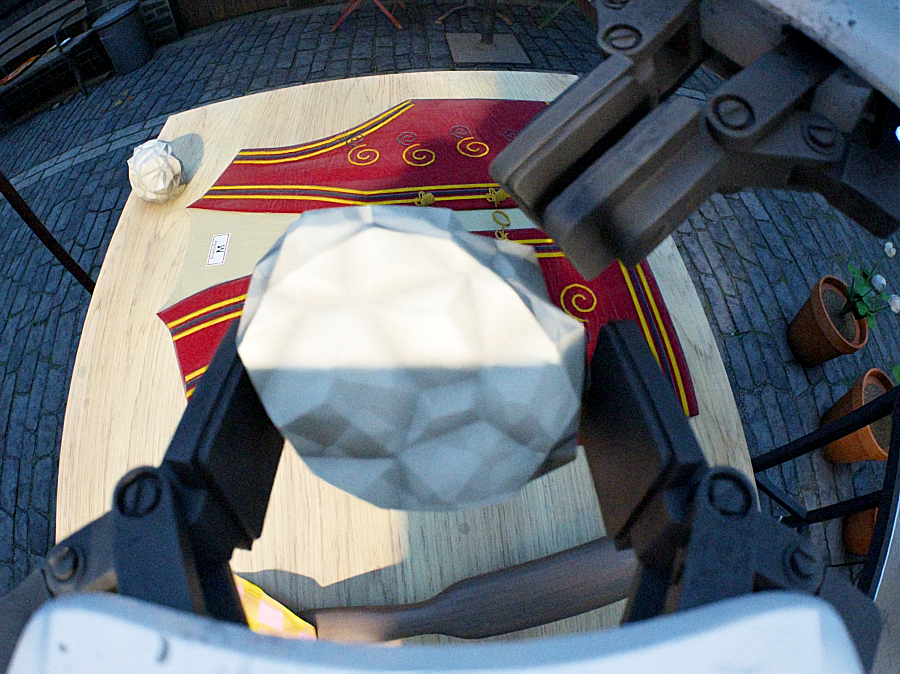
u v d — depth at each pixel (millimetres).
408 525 291
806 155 58
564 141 79
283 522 287
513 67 1906
